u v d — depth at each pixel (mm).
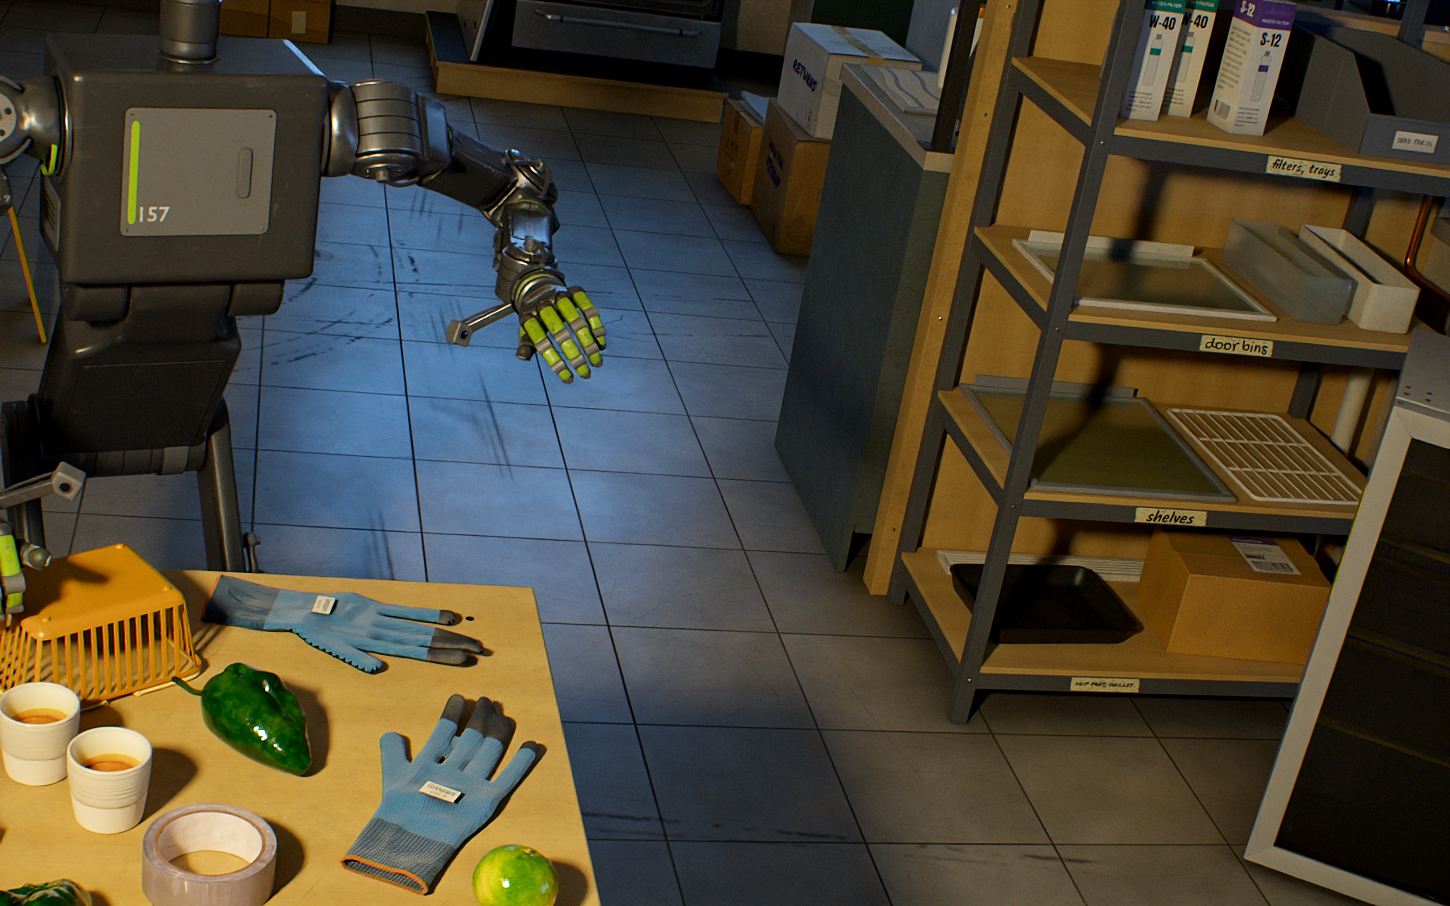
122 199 2033
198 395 2405
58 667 1571
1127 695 3701
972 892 3042
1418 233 3766
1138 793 3389
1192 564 3598
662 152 6544
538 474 4137
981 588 3400
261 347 4495
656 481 4206
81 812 1451
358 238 5275
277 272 2159
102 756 1485
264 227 2125
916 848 3126
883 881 3029
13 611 1538
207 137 2049
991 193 3524
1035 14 3389
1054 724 3557
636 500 4105
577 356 2036
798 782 3242
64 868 1415
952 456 3802
